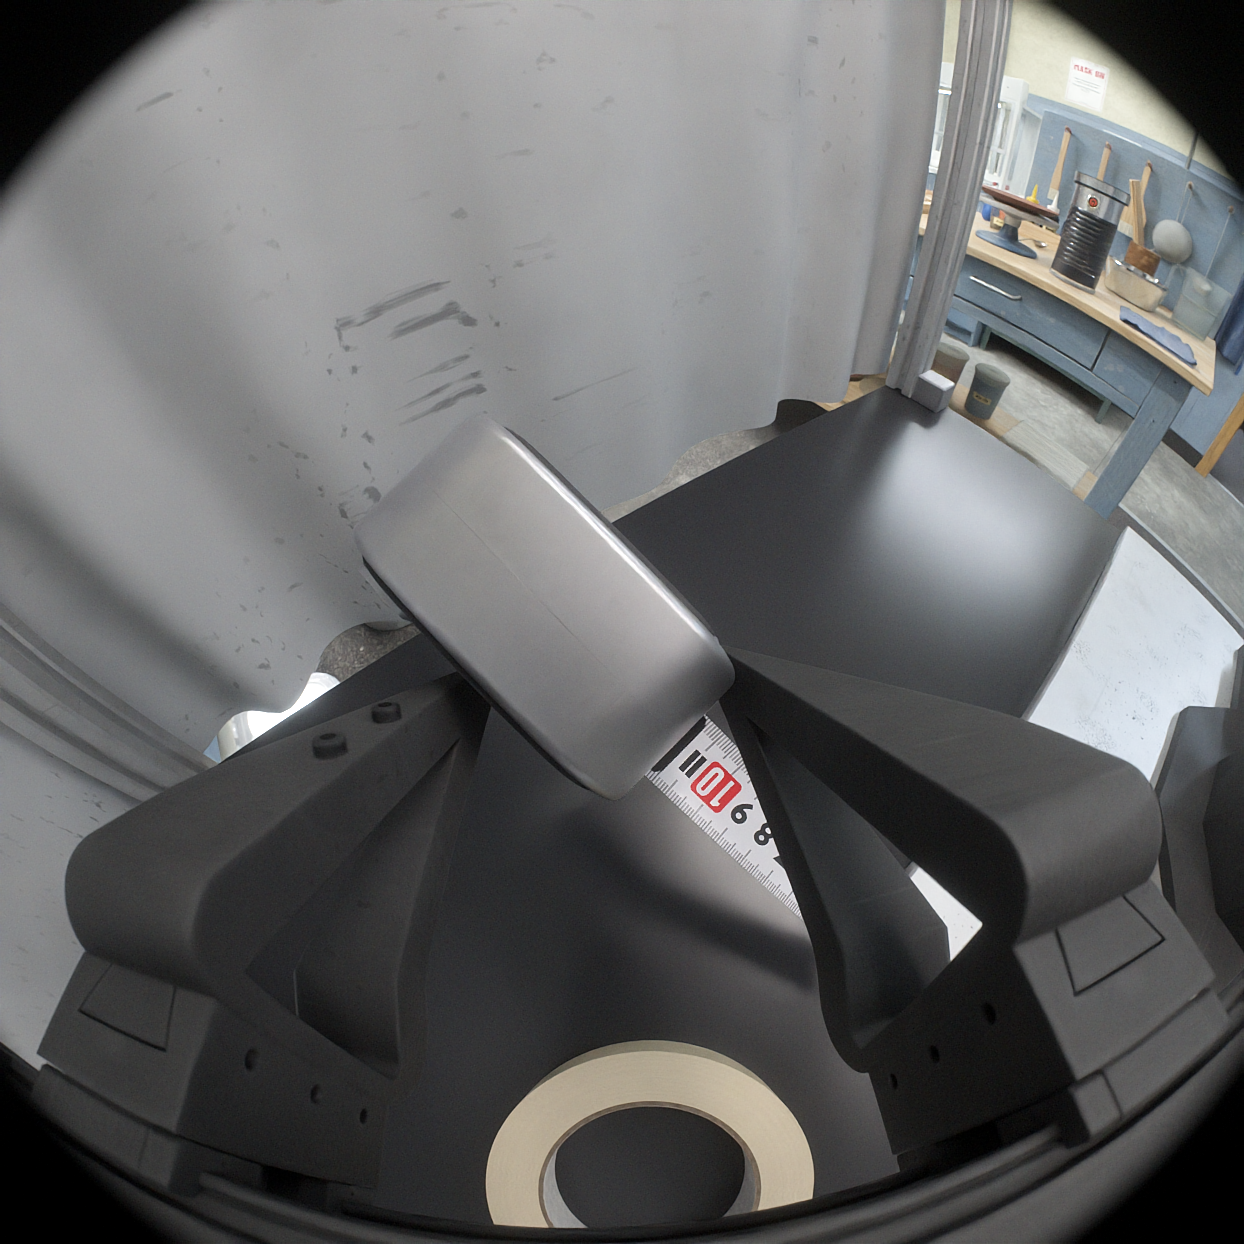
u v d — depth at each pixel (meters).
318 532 0.226
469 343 0.210
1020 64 1.120
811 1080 0.152
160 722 0.216
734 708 0.094
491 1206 0.112
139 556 0.157
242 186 0.105
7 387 0.083
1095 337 0.577
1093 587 0.281
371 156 0.125
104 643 0.175
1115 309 0.557
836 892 0.062
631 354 0.259
